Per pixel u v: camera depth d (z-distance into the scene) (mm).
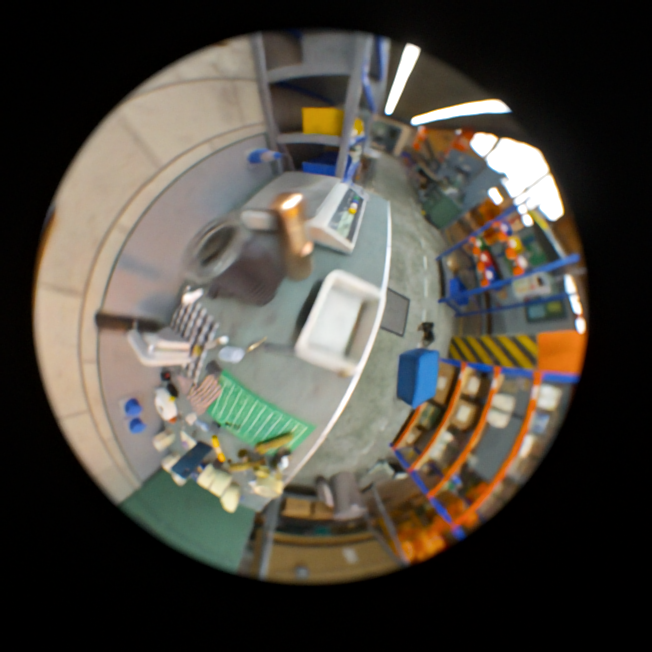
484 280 466
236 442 192
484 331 928
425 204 1474
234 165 220
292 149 377
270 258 119
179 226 195
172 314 270
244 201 366
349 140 195
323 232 250
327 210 250
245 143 172
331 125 161
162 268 195
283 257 208
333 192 271
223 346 258
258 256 104
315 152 560
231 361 251
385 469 585
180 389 218
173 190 111
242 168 258
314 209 226
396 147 2555
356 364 205
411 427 744
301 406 232
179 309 272
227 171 218
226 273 112
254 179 350
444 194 850
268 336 265
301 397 238
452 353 977
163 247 174
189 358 229
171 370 221
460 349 860
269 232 322
